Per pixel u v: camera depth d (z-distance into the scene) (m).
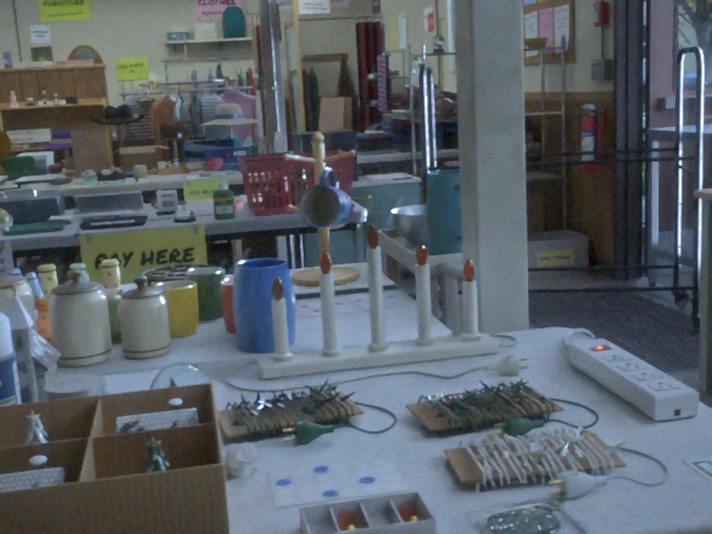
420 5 8.963
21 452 0.968
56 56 10.867
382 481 1.078
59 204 3.595
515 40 1.666
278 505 1.032
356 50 10.581
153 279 2.127
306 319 1.854
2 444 1.090
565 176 5.835
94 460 0.984
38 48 10.783
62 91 8.442
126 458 0.990
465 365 1.499
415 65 8.931
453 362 1.519
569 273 5.602
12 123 8.405
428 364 1.515
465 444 1.118
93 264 3.263
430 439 1.199
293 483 1.086
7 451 0.966
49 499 0.851
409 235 2.232
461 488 1.051
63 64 8.421
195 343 1.723
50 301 1.607
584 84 5.557
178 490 0.873
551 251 5.551
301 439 1.198
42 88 8.313
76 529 0.861
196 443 1.002
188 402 1.123
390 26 10.240
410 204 5.596
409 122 6.009
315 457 1.162
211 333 1.788
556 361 1.494
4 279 1.593
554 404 1.258
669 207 5.303
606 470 1.045
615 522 0.953
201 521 0.883
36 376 1.339
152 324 1.629
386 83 9.246
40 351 1.370
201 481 0.876
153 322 1.630
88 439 0.979
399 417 1.284
